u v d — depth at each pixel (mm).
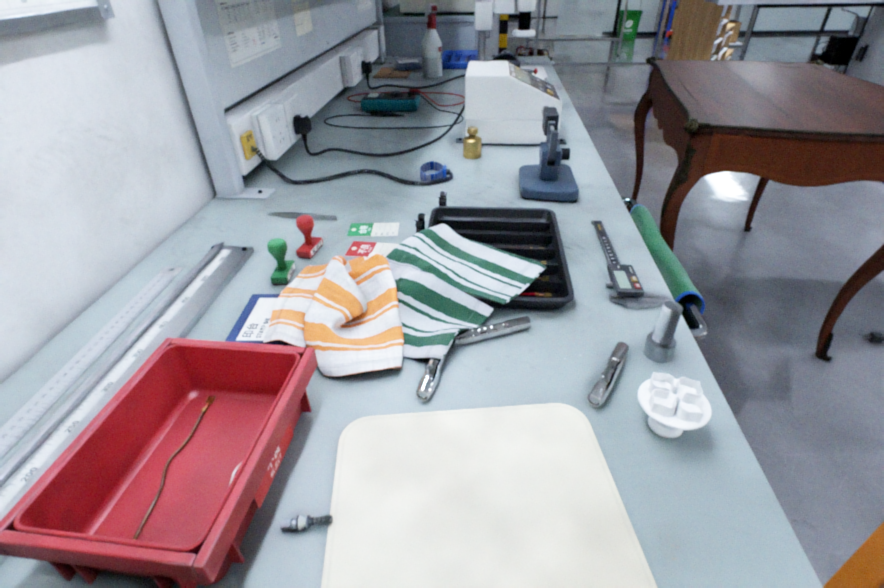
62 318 587
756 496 387
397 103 1338
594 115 4163
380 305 570
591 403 467
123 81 671
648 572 338
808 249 2257
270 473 385
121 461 402
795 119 1346
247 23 936
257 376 466
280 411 388
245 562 352
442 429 443
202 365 467
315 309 548
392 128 1224
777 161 1330
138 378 421
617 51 6455
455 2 2020
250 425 450
